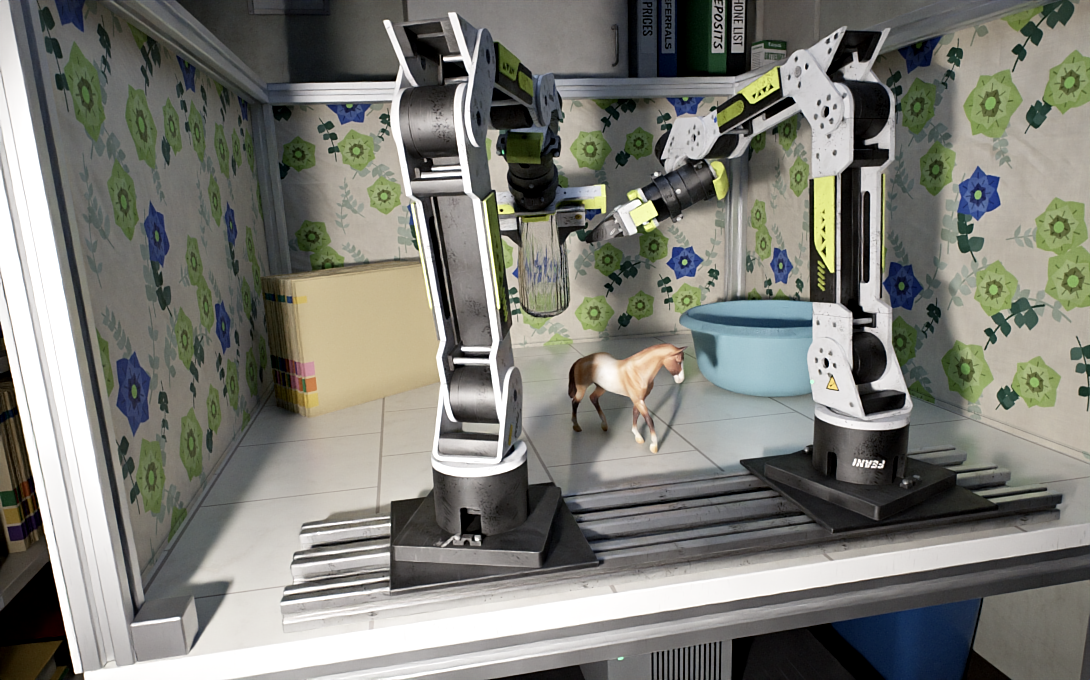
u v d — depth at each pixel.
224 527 0.810
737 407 1.166
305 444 1.079
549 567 0.623
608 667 1.231
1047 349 0.931
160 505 0.763
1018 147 0.949
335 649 0.601
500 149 0.847
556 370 1.463
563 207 0.921
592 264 1.688
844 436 0.730
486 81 0.586
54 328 0.508
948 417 1.073
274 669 0.595
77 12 0.656
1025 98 0.933
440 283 0.659
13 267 0.495
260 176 1.471
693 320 1.228
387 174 1.556
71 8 0.644
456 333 0.681
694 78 1.603
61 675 1.149
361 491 0.894
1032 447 0.942
